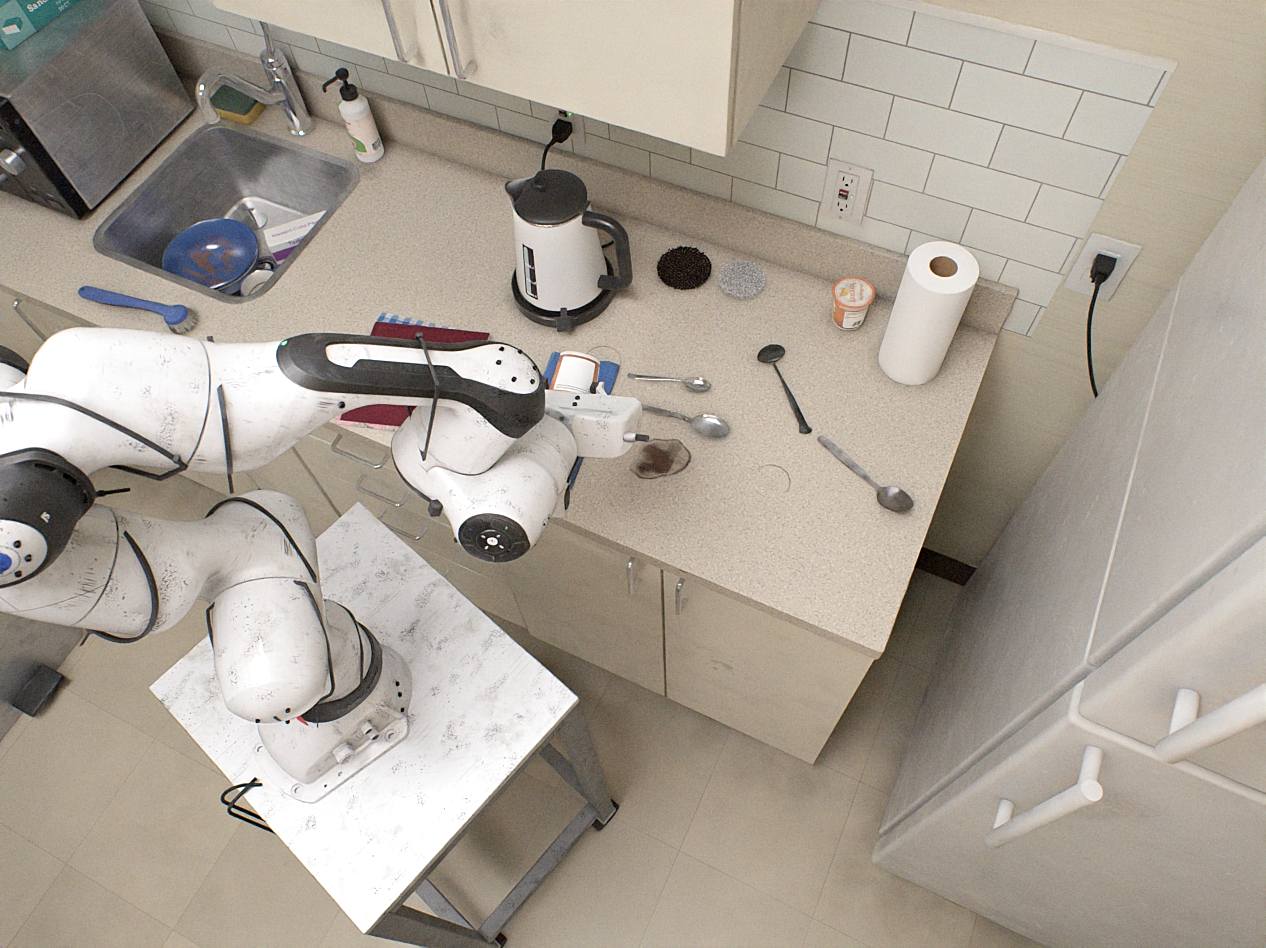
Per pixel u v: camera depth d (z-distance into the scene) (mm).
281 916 1994
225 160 1955
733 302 1607
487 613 2315
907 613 2264
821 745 1856
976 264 1333
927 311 1349
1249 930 1240
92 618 808
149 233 1855
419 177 1796
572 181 1459
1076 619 1085
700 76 1008
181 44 1897
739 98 1046
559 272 1503
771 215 1568
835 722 1700
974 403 1735
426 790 1203
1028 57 1161
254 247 1902
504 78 1141
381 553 1375
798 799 2062
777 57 1130
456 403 846
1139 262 1331
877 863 1922
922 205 1418
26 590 757
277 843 2068
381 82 1743
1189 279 1188
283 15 1227
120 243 1803
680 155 1556
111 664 2295
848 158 1408
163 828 2096
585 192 1450
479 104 1673
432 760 1222
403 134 1814
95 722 2224
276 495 1004
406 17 1131
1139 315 1406
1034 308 1484
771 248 1616
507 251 1690
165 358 715
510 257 1682
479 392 846
